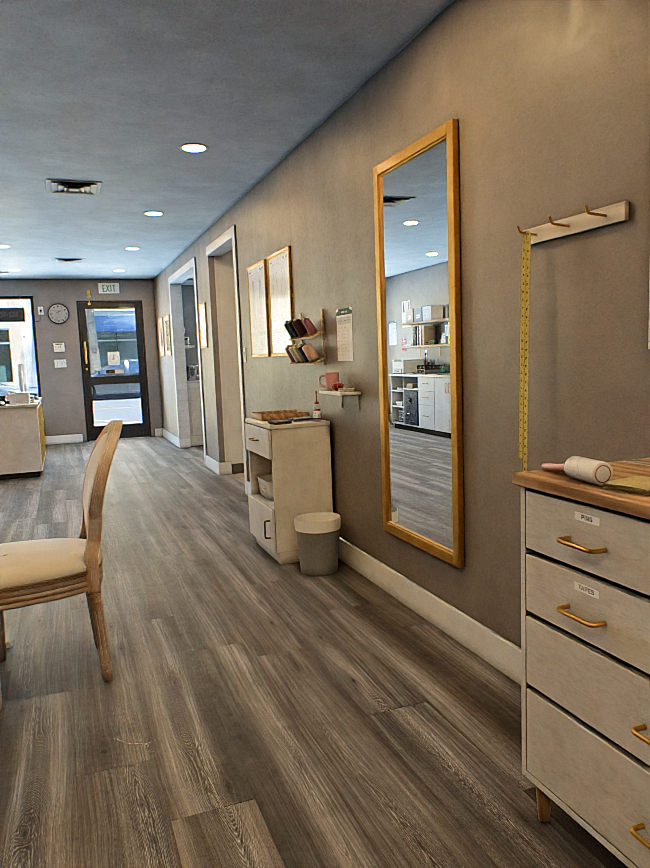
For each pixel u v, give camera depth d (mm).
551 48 2082
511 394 2400
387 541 3447
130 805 1873
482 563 2654
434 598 3006
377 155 3222
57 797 1919
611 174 1899
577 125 2006
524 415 2228
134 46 2824
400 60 2950
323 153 3842
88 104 3436
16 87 3194
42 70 3021
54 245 7441
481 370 2560
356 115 3403
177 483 6761
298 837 1724
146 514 5438
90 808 1866
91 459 2751
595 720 1494
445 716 2268
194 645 2907
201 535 4724
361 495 3711
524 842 1677
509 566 2490
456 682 2498
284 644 2883
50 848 1717
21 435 7374
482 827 1735
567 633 1584
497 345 2455
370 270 3389
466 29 2483
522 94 2223
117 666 2733
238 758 2074
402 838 1706
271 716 2309
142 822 1802
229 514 5330
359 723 2245
